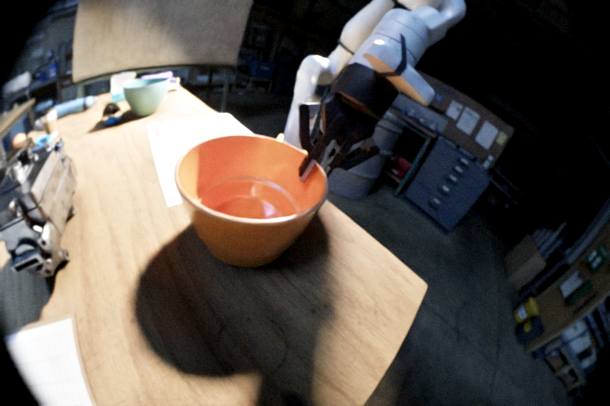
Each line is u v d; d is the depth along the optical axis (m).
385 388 0.736
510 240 2.991
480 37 3.746
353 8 4.723
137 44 0.868
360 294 0.273
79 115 0.375
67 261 0.128
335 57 0.503
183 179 0.205
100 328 0.110
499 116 3.655
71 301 0.102
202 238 0.201
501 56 3.693
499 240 2.693
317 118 2.672
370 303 0.266
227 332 0.181
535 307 1.143
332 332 0.219
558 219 2.899
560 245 1.232
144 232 0.226
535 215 3.460
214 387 0.130
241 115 2.892
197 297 0.197
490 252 2.202
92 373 0.067
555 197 2.877
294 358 0.182
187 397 0.110
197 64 1.507
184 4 0.891
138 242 0.211
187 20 1.045
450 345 0.997
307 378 0.167
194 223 0.183
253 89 4.448
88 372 0.065
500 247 2.487
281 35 4.012
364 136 0.248
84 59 0.537
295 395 0.149
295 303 0.236
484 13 2.475
